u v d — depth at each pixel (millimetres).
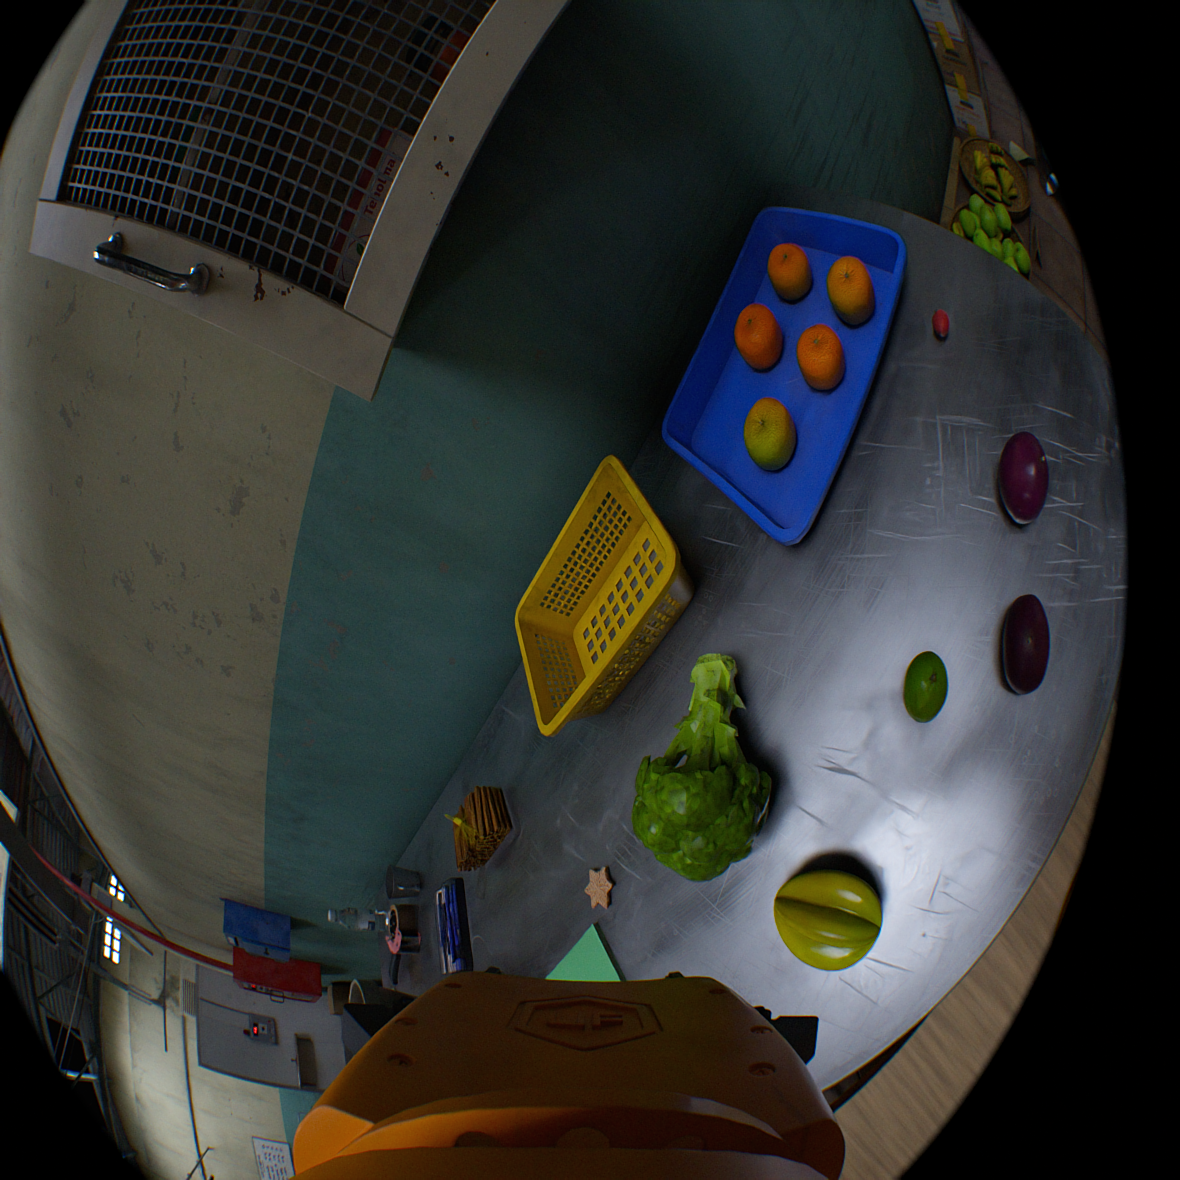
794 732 295
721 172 421
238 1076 1597
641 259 472
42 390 219
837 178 432
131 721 557
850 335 298
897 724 203
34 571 308
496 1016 67
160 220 245
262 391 413
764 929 248
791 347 373
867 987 132
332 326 242
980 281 126
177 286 159
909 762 182
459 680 754
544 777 597
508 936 552
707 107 365
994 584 133
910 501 227
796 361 365
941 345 191
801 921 187
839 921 161
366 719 739
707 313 533
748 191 440
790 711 305
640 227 448
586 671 576
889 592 237
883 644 234
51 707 432
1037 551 85
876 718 224
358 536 553
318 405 449
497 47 173
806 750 278
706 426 480
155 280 145
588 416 569
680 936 321
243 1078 1623
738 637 379
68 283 189
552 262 449
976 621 147
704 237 470
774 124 379
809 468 335
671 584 377
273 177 293
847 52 265
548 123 358
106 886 1663
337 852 995
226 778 722
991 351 129
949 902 97
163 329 316
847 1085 259
